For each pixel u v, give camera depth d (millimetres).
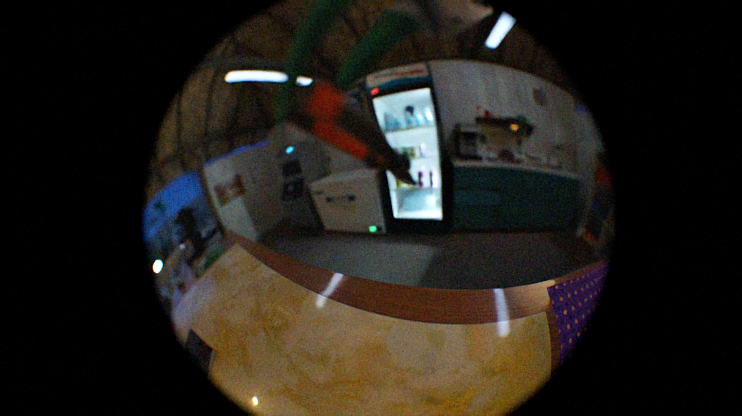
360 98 1685
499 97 1014
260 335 147
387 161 122
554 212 907
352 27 702
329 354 139
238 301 213
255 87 1283
